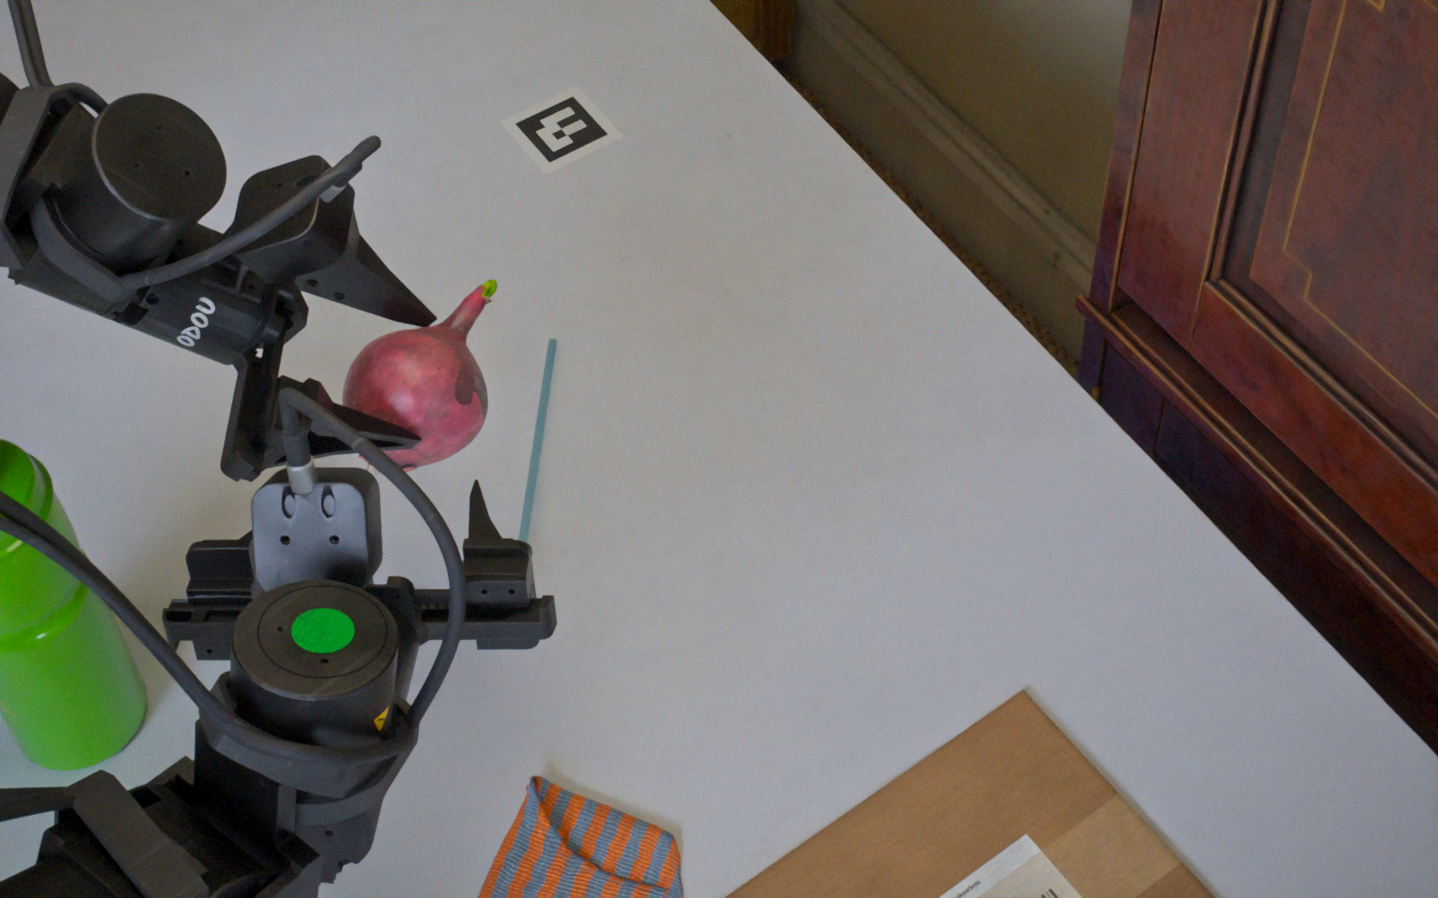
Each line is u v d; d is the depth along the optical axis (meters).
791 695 1.148
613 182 1.427
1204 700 1.139
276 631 0.774
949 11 2.338
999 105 2.330
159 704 1.155
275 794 0.759
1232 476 1.323
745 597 1.193
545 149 1.451
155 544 1.229
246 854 0.768
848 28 2.553
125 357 1.330
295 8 1.563
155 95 0.896
